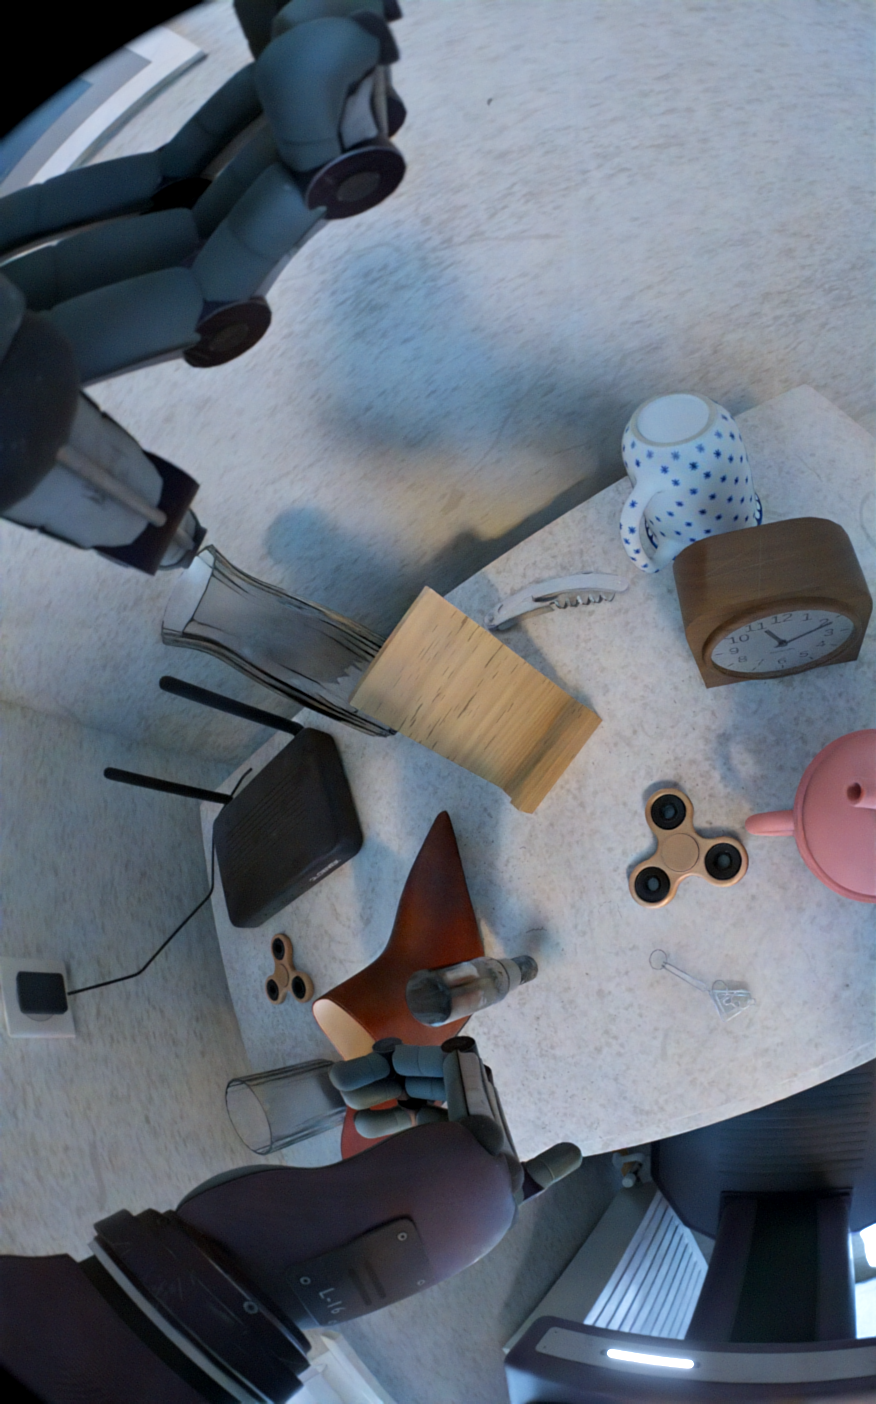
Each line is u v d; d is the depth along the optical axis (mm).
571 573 378
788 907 267
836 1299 370
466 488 487
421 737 307
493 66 109
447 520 515
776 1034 251
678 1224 822
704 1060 264
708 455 249
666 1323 550
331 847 373
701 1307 437
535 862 338
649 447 256
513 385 396
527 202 235
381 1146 112
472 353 352
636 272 317
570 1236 731
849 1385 108
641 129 180
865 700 273
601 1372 182
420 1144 114
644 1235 708
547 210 245
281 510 412
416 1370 308
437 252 256
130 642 438
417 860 345
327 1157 354
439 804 380
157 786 389
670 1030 277
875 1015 230
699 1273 745
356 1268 77
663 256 305
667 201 251
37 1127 207
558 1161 179
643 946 296
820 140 175
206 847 512
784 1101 771
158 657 479
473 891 352
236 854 427
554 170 211
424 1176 105
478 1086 157
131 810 517
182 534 68
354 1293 74
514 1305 513
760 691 301
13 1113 191
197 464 325
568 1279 585
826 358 446
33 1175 167
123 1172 261
